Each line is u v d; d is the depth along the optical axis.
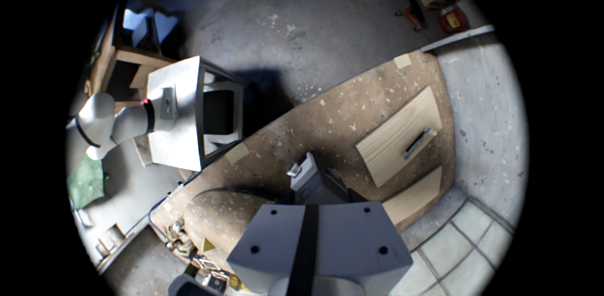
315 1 0.743
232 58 0.905
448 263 0.154
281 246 0.080
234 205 0.282
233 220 0.297
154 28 0.479
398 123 0.265
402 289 0.200
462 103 0.200
